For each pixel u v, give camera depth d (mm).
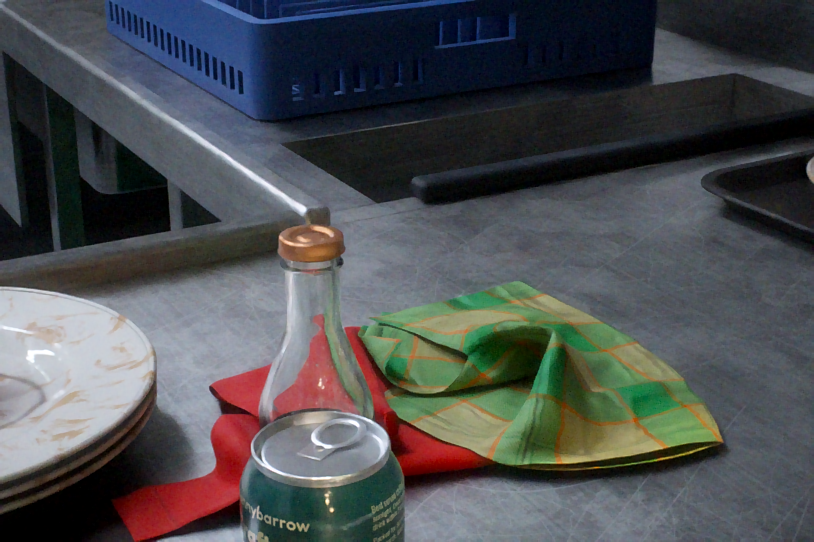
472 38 1597
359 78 1496
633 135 1553
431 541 703
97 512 729
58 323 860
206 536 708
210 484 749
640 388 839
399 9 1440
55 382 808
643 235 1107
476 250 1077
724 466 772
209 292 1001
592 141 1528
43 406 785
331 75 1426
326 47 1413
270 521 541
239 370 884
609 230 1117
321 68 1418
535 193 1202
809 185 1200
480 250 1077
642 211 1159
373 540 547
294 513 536
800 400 845
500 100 1484
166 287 1010
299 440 568
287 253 623
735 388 859
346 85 1438
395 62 1512
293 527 537
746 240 1096
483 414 814
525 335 827
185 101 1483
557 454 772
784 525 716
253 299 989
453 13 1472
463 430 795
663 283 1015
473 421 806
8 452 712
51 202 1970
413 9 1447
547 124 1491
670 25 1794
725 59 1653
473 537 706
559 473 765
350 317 960
